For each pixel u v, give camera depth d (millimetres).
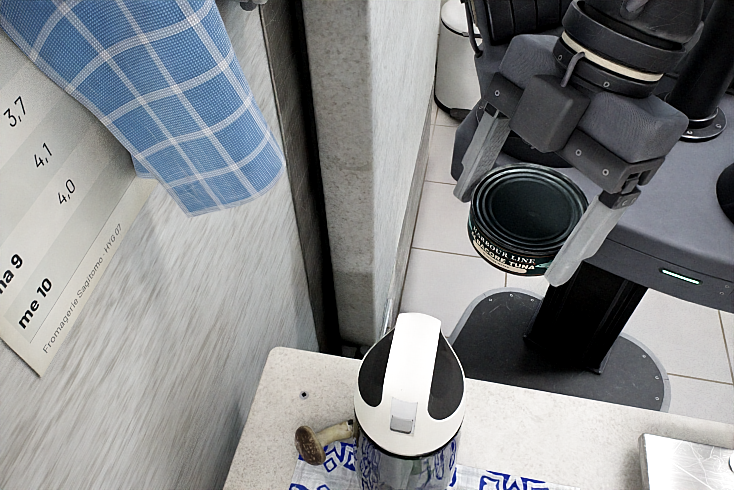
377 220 963
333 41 683
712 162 666
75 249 346
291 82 703
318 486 533
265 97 633
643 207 626
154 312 455
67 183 331
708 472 504
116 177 377
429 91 1707
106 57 315
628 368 1305
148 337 451
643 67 318
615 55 317
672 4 297
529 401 581
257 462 549
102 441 408
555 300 1222
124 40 306
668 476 502
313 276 971
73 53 307
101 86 327
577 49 332
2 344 301
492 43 647
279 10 627
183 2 285
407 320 361
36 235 312
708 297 625
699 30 385
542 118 341
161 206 442
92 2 292
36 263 315
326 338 1166
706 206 625
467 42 1993
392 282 1392
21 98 288
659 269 624
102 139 357
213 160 357
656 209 624
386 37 781
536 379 1292
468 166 435
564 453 549
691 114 682
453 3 2035
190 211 400
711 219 614
